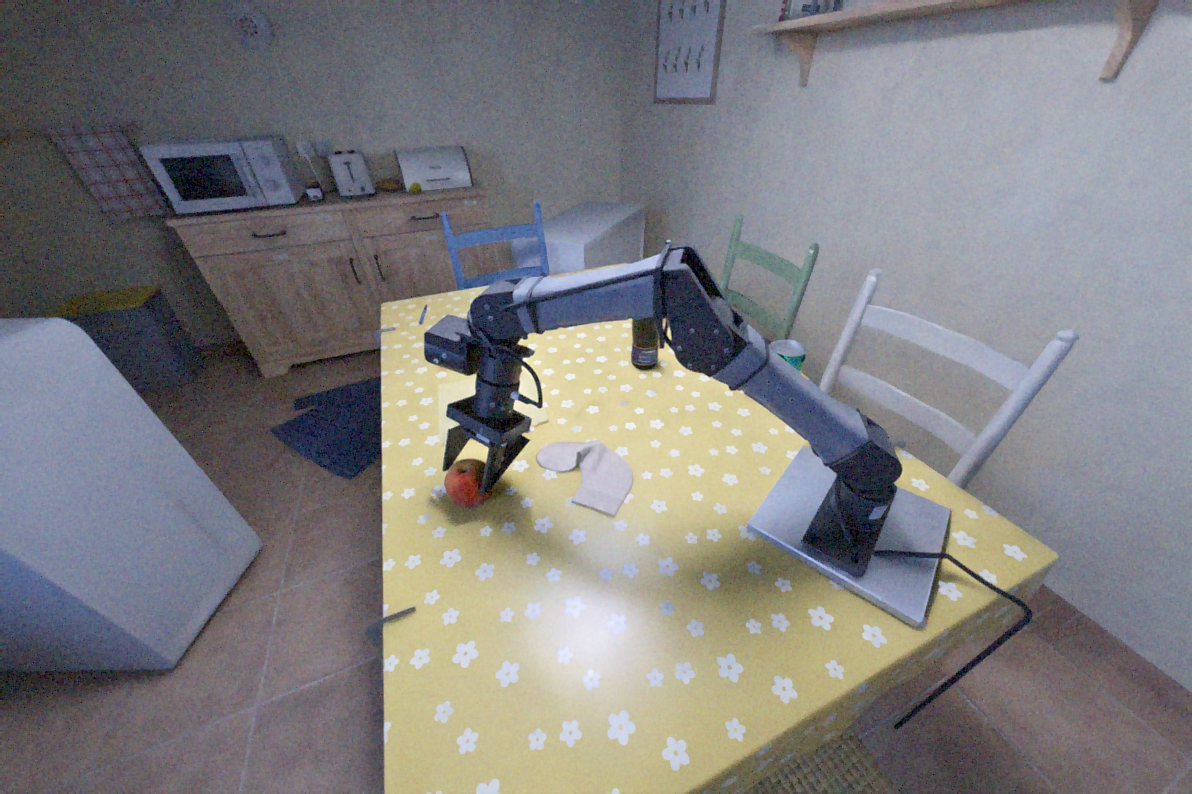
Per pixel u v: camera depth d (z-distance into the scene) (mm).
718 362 445
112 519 976
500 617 496
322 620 1241
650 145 2476
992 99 1043
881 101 1275
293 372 2371
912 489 640
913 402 920
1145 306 901
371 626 489
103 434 962
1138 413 950
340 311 2289
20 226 1942
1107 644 1098
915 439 1444
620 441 741
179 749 1001
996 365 775
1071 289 999
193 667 1145
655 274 396
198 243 1902
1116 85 863
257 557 1417
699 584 524
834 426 476
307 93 2079
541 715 417
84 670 1132
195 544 1172
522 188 2705
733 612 495
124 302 2008
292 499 1619
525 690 435
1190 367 867
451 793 372
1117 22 804
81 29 1718
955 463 1343
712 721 410
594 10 2354
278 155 1903
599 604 506
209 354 2508
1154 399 923
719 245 2133
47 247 2012
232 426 1989
